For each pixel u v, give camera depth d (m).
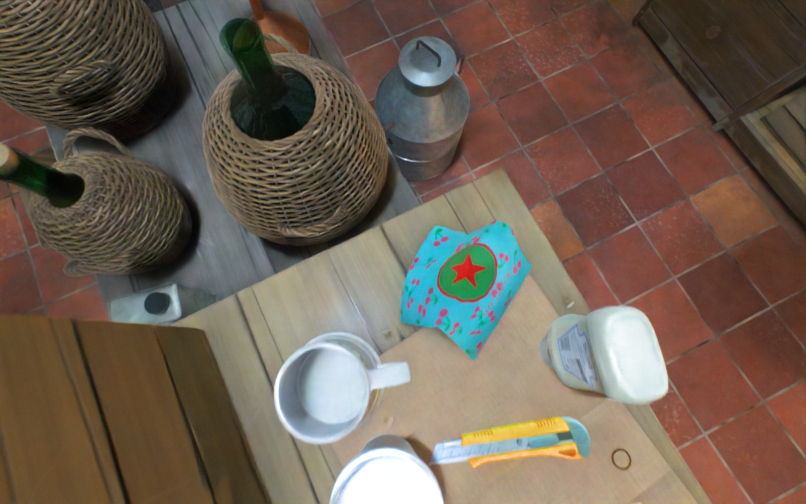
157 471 0.270
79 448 0.223
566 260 1.263
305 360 0.423
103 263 0.639
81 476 0.217
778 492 1.107
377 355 0.430
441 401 0.424
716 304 1.229
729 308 1.227
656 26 1.399
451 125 1.067
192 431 0.330
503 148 1.358
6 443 0.190
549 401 0.424
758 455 1.128
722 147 1.360
